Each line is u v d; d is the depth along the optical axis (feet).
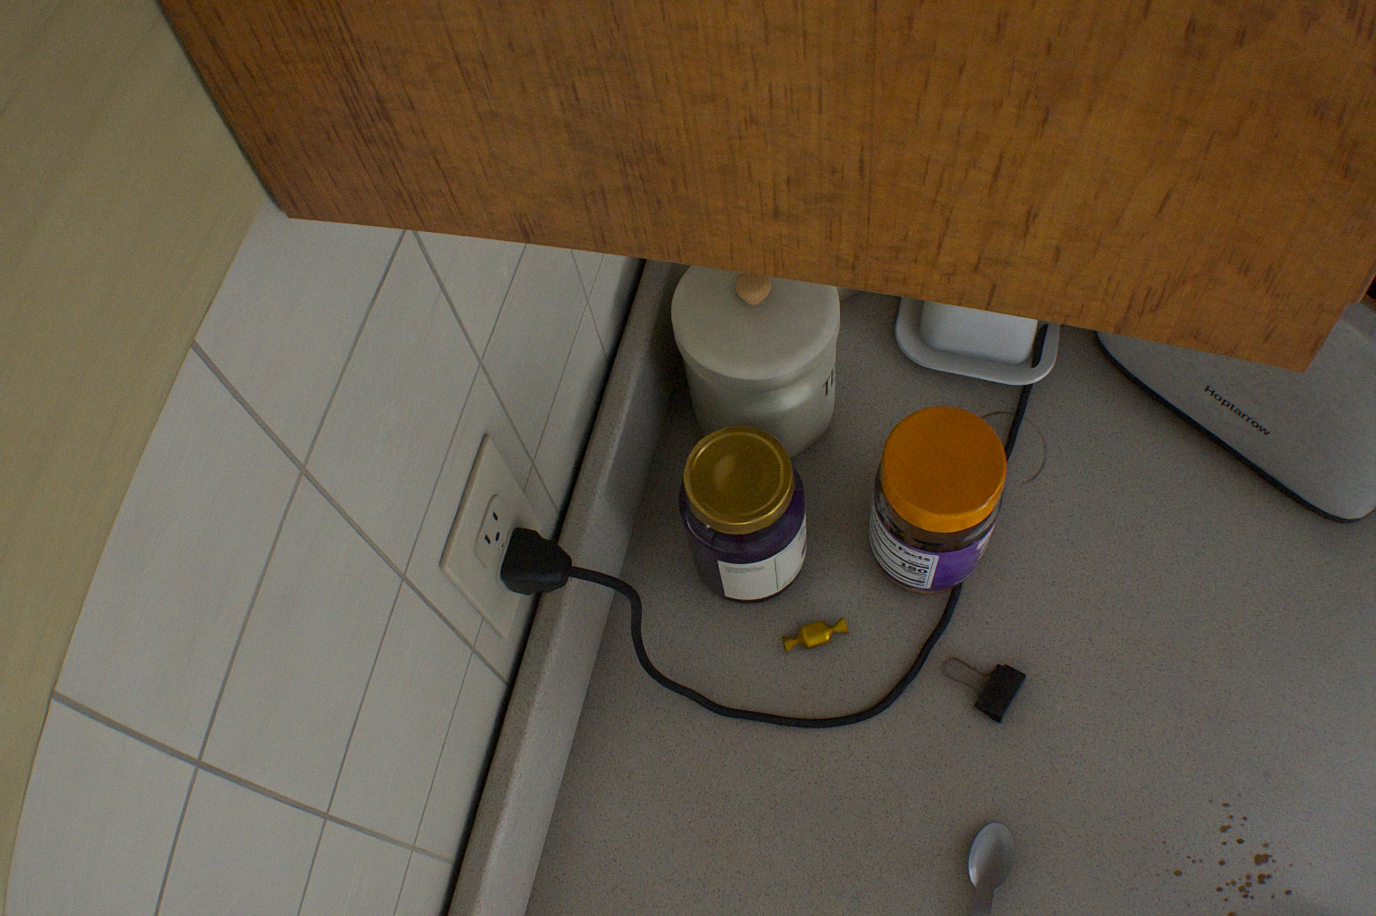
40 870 0.809
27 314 0.745
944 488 2.031
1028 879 2.078
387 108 0.876
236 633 1.130
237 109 0.916
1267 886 1.984
